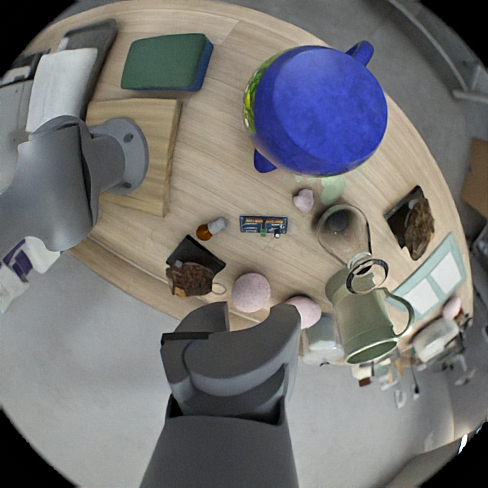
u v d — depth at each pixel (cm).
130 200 21.9
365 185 19.2
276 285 31.0
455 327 28.0
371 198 20.0
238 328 35.0
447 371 75.6
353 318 21.2
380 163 17.2
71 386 12.0
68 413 8.3
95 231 28.6
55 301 18.6
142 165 17.8
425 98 51.0
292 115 6.7
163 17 7.8
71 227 11.1
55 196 8.4
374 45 41.9
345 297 24.4
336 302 25.9
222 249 27.5
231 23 9.4
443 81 34.0
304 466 15.9
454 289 28.1
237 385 6.6
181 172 21.0
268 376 7.6
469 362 53.6
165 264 31.0
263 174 20.4
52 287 19.5
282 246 26.1
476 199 60.4
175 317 30.6
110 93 14.0
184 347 8.7
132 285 29.3
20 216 5.6
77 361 15.5
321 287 30.4
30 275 16.8
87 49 6.5
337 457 18.0
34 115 8.6
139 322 27.0
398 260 25.2
